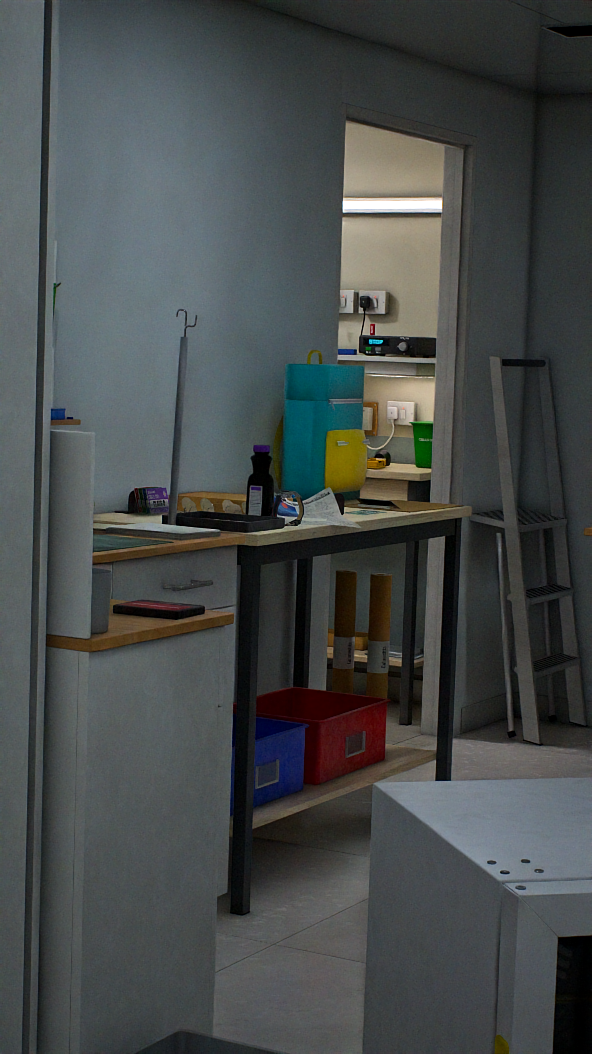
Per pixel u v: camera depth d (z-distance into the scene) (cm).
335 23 566.4
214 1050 305.0
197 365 527.6
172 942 312.7
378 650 554.7
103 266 487.2
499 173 686.3
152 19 497.7
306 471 545.4
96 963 294.6
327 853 523.3
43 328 283.3
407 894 207.3
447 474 677.2
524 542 722.2
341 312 749.9
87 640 287.1
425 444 720.3
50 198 282.1
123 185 492.1
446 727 556.4
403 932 208.5
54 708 290.8
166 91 505.4
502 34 576.2
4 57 270.9
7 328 275.8
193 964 318.7
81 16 472.0
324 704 555.4
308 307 577.1
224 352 538.9
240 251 542.2
